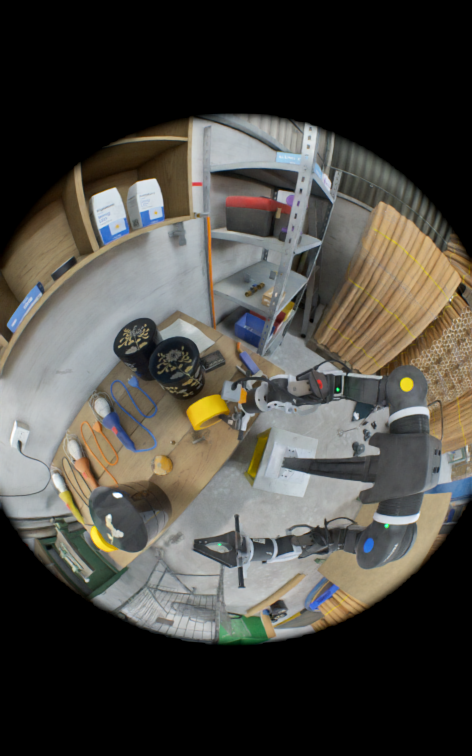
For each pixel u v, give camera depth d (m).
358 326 1.119
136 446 0.418
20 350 0.123
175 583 0.455
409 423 0.138
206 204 0.348
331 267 1.599
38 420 0.234
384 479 0.138
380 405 0.238
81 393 0.431
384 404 0.243
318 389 0.286
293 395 0.248
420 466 0.076
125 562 0.174
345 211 0.752
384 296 0.734
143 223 0.166
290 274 0.937
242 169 0.201
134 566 0.480
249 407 0.325
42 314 0.166
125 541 0.148
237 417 0.340
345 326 1.228
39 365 0.212
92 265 0.238
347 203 0.625
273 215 0.355
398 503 0.083
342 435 1.257
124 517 0.182
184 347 0.405
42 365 0.225
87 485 0.309
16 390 0.126
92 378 0.462
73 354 0.338
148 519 0.208
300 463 0.542
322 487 1.035
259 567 0.650
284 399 0.259
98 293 0.319
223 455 0.429
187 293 0.688
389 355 1.001
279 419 1.330
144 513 0.211
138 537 0.163
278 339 1.587
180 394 0.451
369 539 0.083
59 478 0.254
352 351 1.332
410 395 0.155
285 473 0.707
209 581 0.532
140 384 0.517
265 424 1.307
